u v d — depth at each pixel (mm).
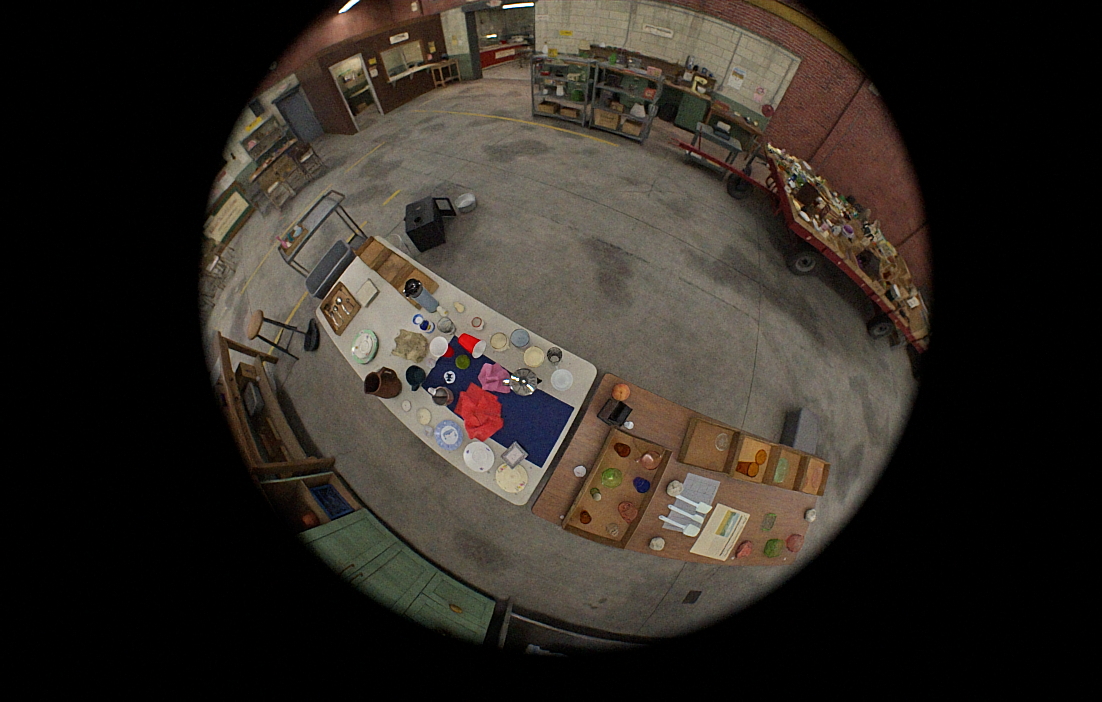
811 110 2432
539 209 2536
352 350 943
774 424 1467
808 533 785
